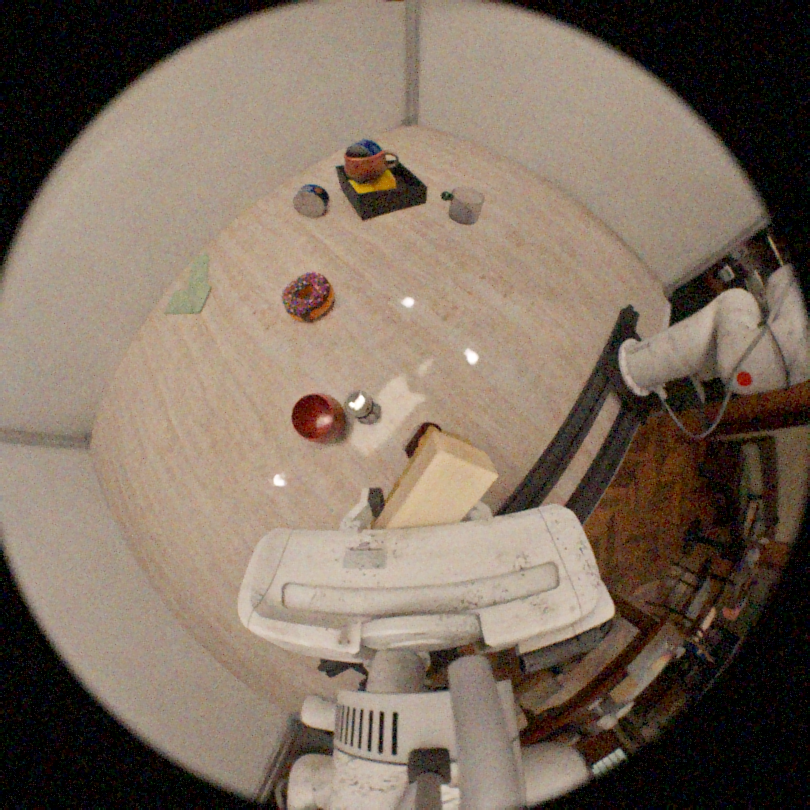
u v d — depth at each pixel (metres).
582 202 0.487
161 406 0.434
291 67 0.174
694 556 0.952
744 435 0.659
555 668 0.766
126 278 0.341
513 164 0.522
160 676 0.156
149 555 0.380
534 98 0.257
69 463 0.312
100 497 0.384
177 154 0.216
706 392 0.726
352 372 0.428
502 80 0.246
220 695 0.232
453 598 0.093
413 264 0.457
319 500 0.399
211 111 0.177
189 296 0.470
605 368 0.370
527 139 0.414
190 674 0.229
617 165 0.284
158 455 0.418
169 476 0.410
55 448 0.270
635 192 0.310
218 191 0.397
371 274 0.456
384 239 0.470
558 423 0.405
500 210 0.481
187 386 0.438
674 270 0.378
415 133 0.560
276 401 0.425
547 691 0.595
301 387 0.428
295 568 0.111
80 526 0.252
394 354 0.431
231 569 0.380
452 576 0.102
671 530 1.040
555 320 0.434
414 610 0.090
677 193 0.194
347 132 0.493
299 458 0.410
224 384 0.434
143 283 0.401
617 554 1.063
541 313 0.436
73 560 0.169
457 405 0.415
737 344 0.094
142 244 0.323
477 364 0.424
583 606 0.069
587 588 0.075
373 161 0.350
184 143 0.205
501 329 0.433
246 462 0.411
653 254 0.412
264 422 0.421
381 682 0.223
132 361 0.459
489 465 0.131
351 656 0.075
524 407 0.411
